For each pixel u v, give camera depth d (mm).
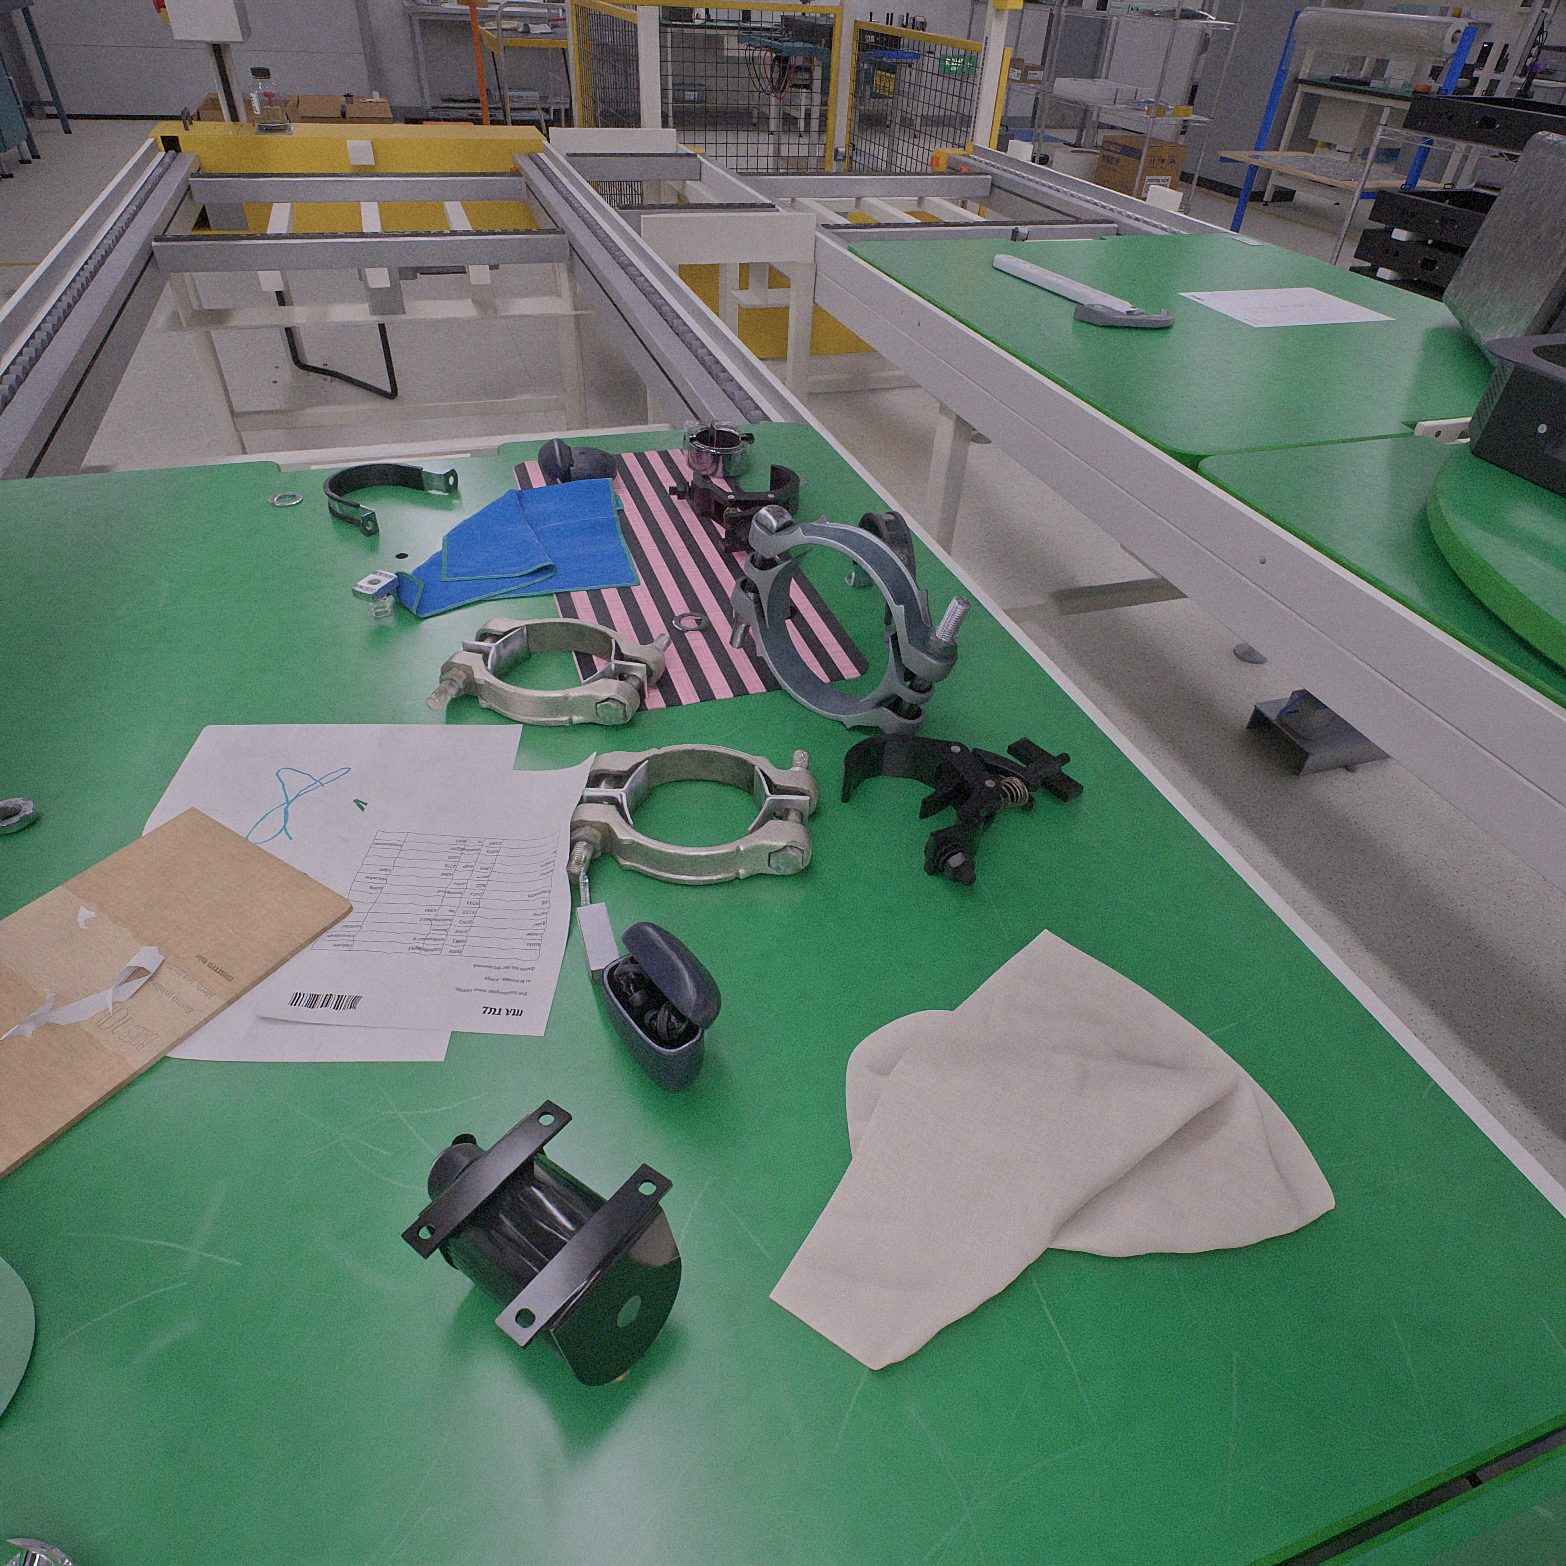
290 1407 378
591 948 516
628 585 869
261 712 709
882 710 695
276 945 542
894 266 1829
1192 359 1475
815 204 2751
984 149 3120
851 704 737
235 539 904
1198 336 1571
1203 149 5965
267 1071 488
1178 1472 376
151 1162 450
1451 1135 493
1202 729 2129
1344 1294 431
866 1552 353
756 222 1980
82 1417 373
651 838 629
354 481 989
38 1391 378
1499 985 1618
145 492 968
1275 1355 410
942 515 1805
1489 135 3272
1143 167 6012
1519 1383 406
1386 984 1608
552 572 875
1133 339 1540
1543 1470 383
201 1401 379
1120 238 2122
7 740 671
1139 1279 431
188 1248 422
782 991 541
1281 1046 529
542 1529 353
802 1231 440
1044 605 2035
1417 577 962
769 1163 464
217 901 565
